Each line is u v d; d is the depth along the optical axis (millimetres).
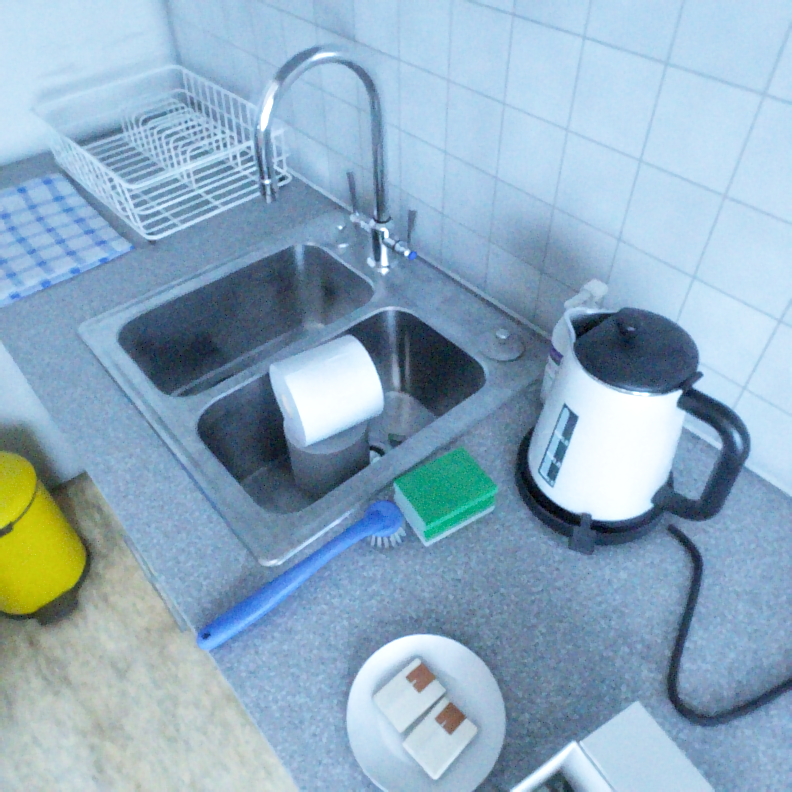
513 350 931
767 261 657
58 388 905
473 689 615
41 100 1334
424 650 639
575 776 542
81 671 1538
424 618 670
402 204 1082
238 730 1445
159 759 1407
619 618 667
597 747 516
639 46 650
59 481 1898
